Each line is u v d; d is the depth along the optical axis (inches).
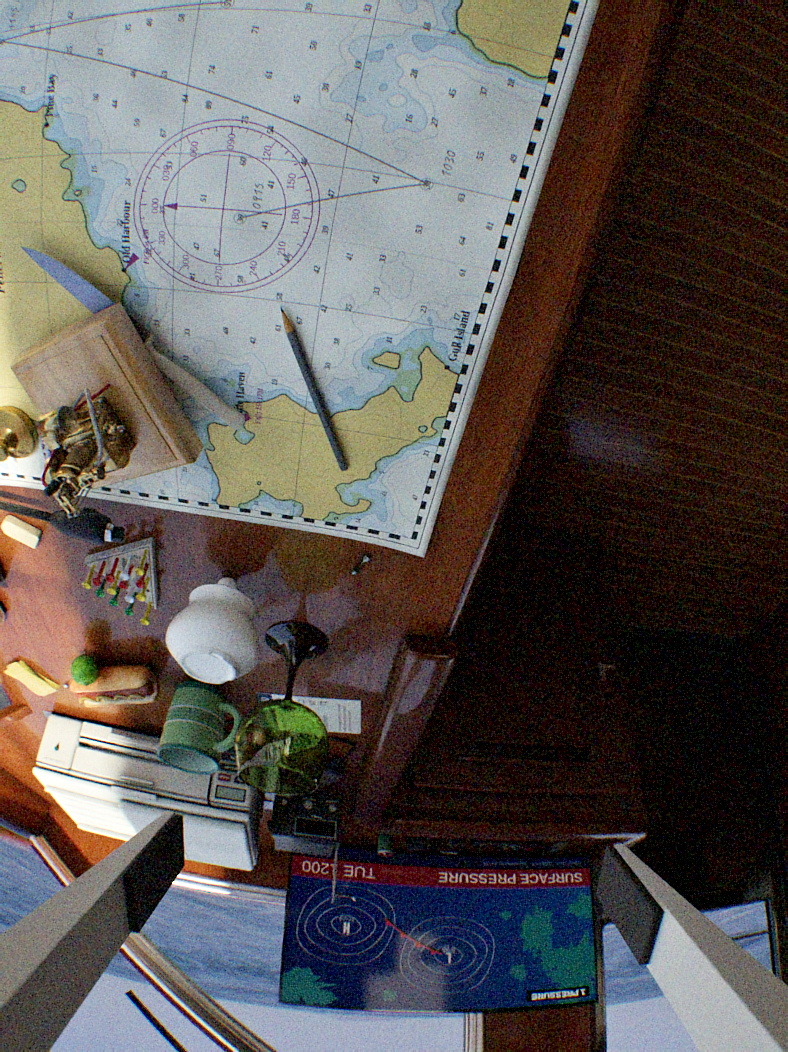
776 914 62.68
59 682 35.49
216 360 19.32
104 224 15.46
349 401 20.52
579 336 56.13
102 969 3.11
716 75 35.84
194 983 48.19
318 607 28.55
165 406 18.99
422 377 19.80
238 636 23.82
